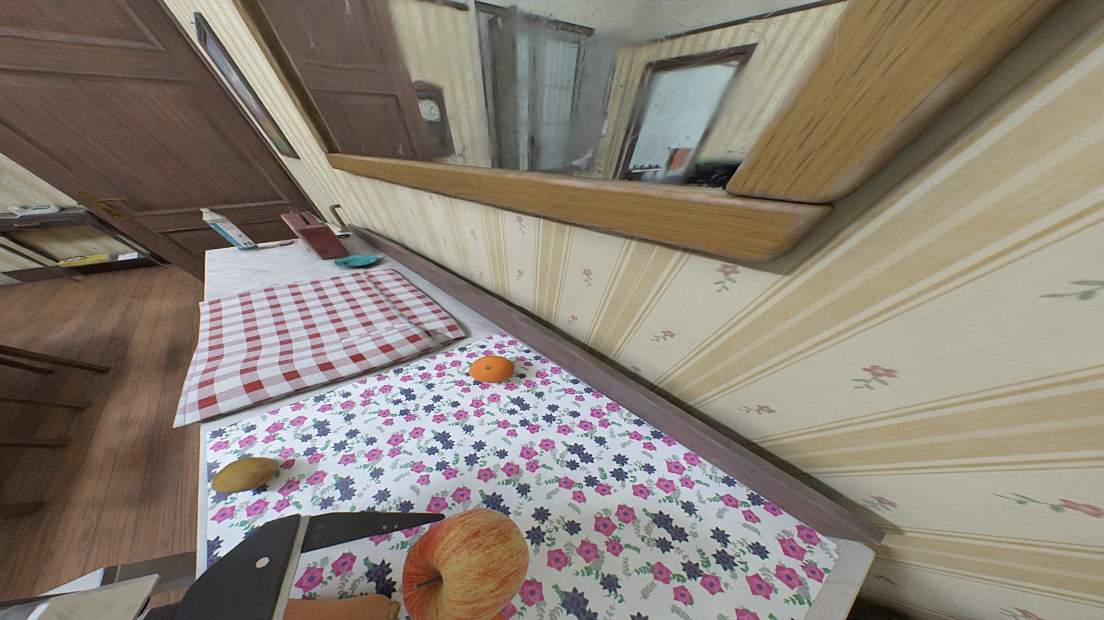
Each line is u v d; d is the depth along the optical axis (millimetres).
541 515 294
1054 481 168
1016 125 109
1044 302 130
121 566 283
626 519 291
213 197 1672
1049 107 103
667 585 248
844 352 203
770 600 240
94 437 1112
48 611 82
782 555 266
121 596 91
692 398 361
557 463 341
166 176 1512
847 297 181
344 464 341
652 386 409
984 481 193
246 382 427
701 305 262
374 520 207
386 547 270
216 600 150
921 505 236
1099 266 116
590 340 450
